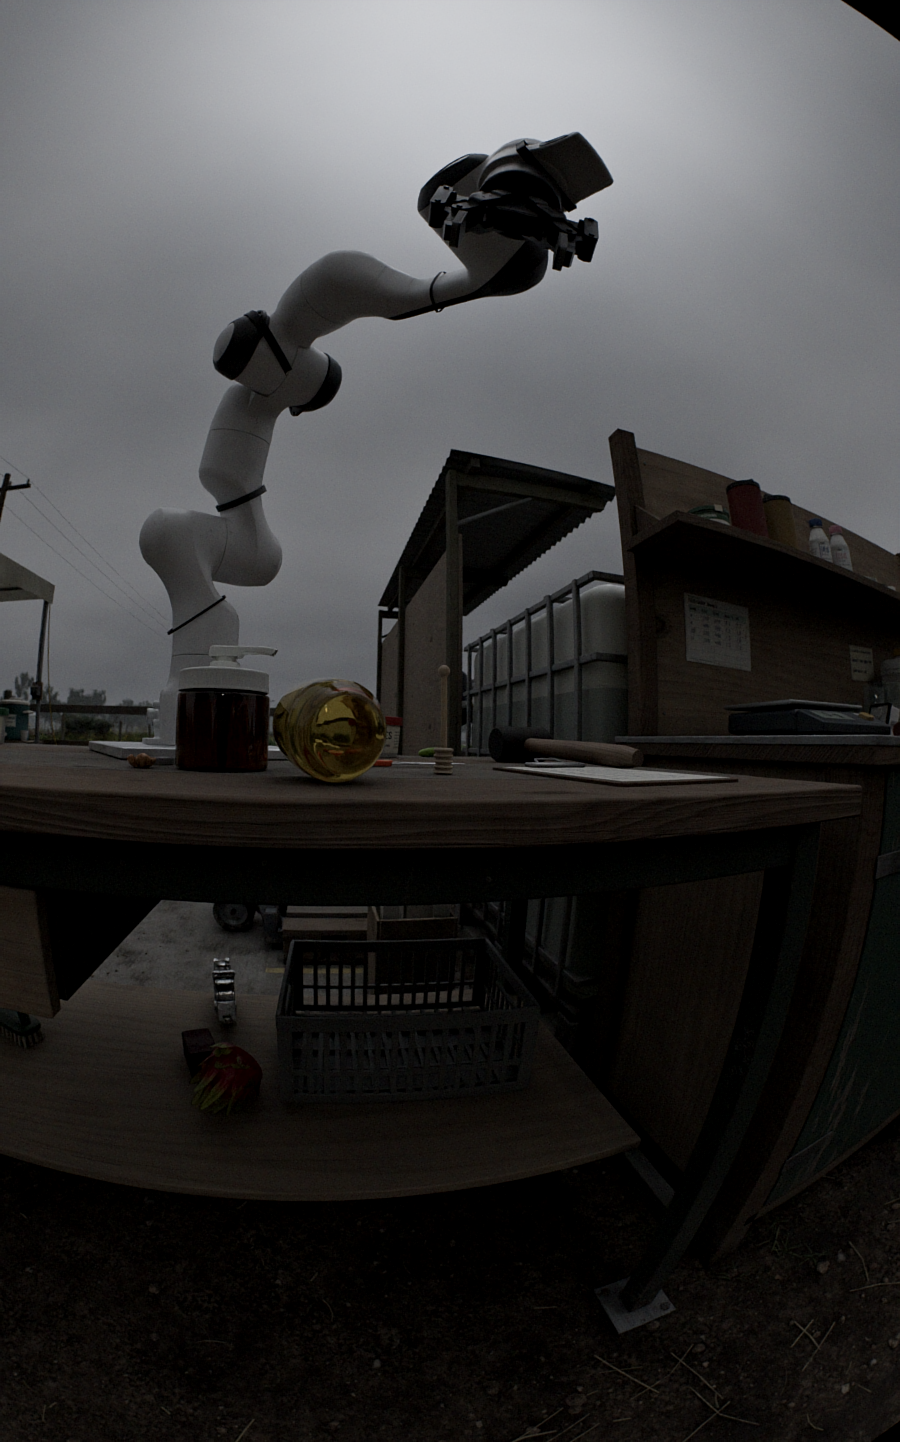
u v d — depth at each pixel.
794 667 0.977
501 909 1.469
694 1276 0.376
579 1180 0.675
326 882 0.311
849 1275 0.216
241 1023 0.884
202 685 0.441
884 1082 0.422
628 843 0.337
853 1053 0.402
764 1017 0.353
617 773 0.488
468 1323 0.386
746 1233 0.422
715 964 0.624
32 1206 0.490
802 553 0.765
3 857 0.285
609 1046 0.863
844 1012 0.396
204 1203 0.616
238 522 0.767
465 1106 0.652
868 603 0.901
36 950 0.293
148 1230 0.523
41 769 0.370
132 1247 0.476
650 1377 0.213
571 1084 0.684
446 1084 0.698
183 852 0.301
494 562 3.351
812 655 0.988
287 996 0.809
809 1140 0.396
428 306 0.522
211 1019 0.885
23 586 3.192
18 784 0.259
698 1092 0.585
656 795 0.311
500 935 1.469
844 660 1.008
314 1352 0.334
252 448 0.725
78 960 0.354
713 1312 0.290
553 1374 0.267
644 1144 0.738
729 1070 0.377
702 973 0.649
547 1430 0.169
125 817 0.265
